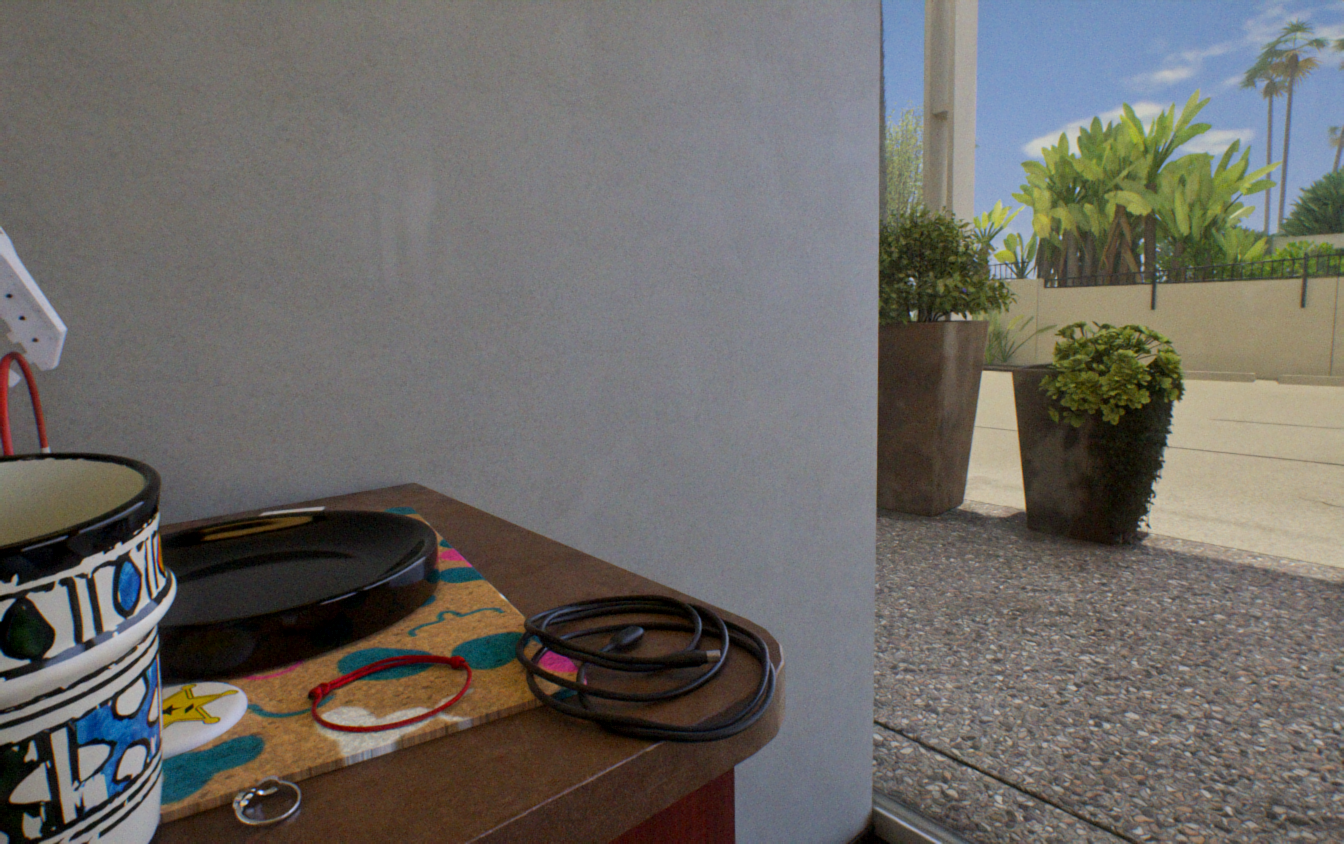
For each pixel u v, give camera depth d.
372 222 0.699
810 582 1.197
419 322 0.736
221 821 0.241
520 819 0.243
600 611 0.403
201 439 0.618
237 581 0.426
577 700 0.315
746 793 1.129
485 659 0.346
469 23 0.748
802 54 1.092
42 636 0.180
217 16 0.603
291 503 0.668
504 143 0.783
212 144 0.608
